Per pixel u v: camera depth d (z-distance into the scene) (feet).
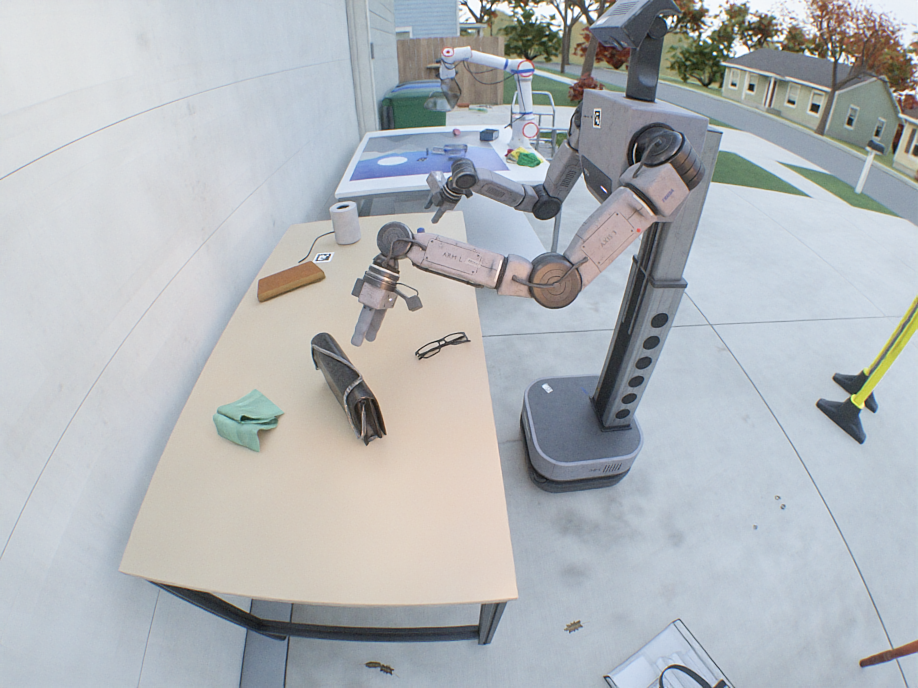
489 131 9.179
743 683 2.847
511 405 6.156
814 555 3.809
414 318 3.564
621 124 2.278
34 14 1.084
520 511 4.816
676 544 4.297
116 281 2.334
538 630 3.672
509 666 3.382
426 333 3.404
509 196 3.768
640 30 1.896
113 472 2.153
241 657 3.211
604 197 2.833
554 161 3.657
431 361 3.146
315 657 3.387
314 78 6.914
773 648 3.058
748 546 4.115
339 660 3.389
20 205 1.394
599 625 3.655
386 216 5.318
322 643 3.517
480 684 3.242
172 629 2.336
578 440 4.628
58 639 1.258
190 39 2.800
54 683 1.097
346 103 9.790
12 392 1.375
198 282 3.530
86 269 2.011
